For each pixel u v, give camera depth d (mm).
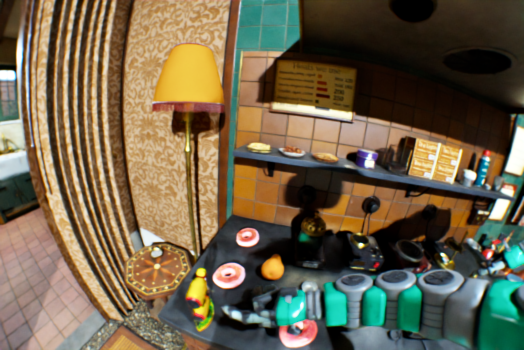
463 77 342
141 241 1159
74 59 452
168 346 719
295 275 502
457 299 101
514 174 365
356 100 548
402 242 549
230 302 396
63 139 500
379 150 586
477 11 112
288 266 540
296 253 559
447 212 542
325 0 274
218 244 621
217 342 283
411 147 478
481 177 390
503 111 345
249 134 699
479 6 102
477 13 115
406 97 501
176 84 461
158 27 682
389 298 185
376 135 574
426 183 435
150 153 891
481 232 499
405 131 535
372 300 198
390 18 260
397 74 488
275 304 266
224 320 342
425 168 458
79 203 597
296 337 291
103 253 708
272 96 622
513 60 138
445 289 122
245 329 323
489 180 432
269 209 767
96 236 719
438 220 565
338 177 655
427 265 417
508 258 177
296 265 532
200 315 293
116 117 843
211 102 520
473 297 85
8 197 1054
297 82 592
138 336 714
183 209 932
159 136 842
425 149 446
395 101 521
